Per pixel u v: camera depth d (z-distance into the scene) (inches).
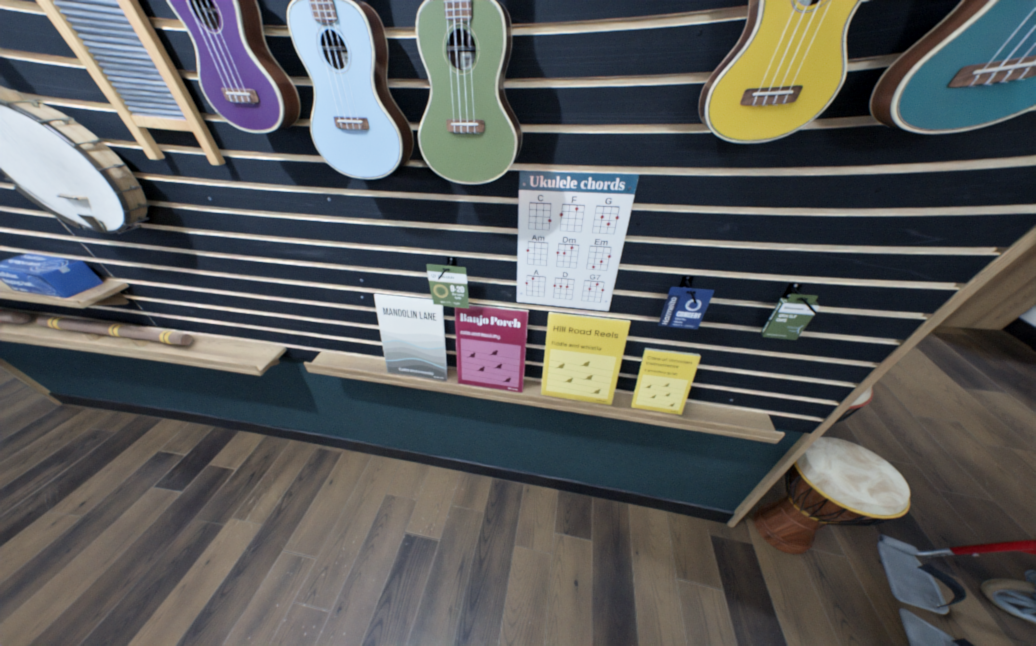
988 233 29.70
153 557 62.15
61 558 63.21
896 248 31.70
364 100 28.28
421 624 53.63
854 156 27.90
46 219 50.05
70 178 39.20
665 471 58.44
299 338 55.25
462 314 44.65
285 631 53.78
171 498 69.53
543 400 46.65
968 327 100.60
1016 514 65.60
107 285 54.26
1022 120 25.82
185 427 81.74
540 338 45.19
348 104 28.71
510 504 66.44
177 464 74.85
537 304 42.00
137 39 32.45
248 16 27.61
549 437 59.22
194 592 58.06
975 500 67.02
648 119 28.67
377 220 39.99
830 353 38.36
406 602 55.65
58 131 36.15
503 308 43.12
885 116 23.81
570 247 36.52
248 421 77.84
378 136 29.65
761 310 36.82
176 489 70.81
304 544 62.32
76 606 58.13
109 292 53.42
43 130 36.33
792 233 31.82
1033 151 26.65
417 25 24.87
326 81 28.10
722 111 24.21
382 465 73.06
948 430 77.30
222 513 66.91
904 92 22.48
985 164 27.70
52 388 85.15
